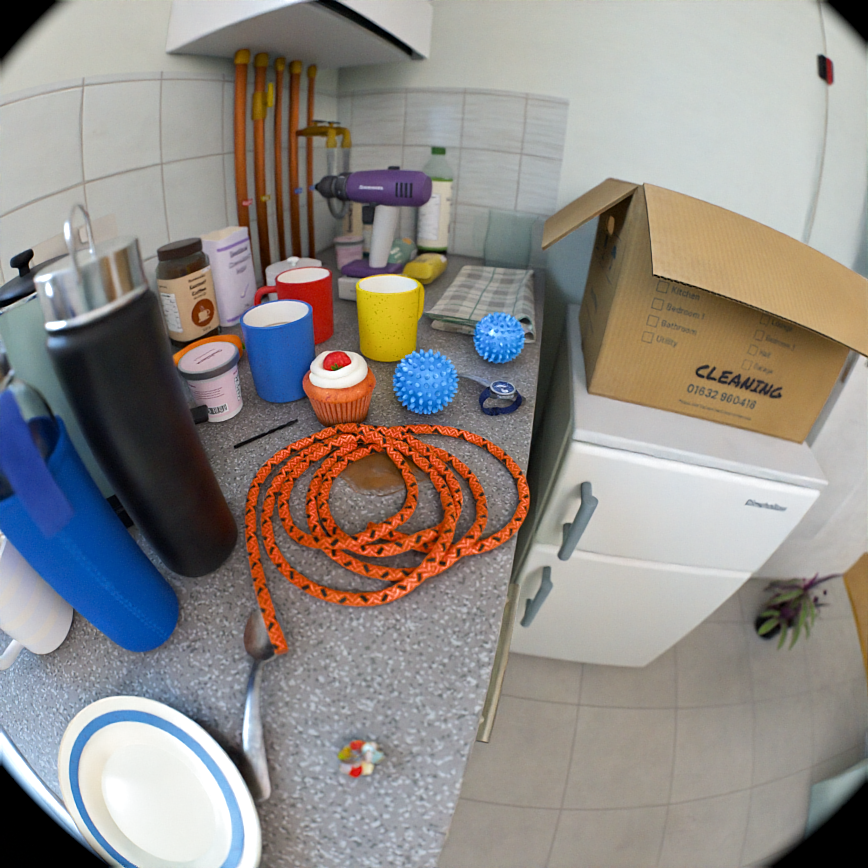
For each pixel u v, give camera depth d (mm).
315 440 372
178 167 461
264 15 287
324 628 232
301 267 539
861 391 666
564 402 684
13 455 90
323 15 326
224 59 430
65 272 111
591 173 799
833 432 761
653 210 385
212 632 213
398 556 285
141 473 179
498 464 374
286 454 355
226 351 380
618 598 723
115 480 176
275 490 317
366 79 768
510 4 574
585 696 895
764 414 522
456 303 656
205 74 409
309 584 249
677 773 637
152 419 174
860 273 640
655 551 617
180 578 242
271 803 127
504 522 318
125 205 393
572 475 565
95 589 142
